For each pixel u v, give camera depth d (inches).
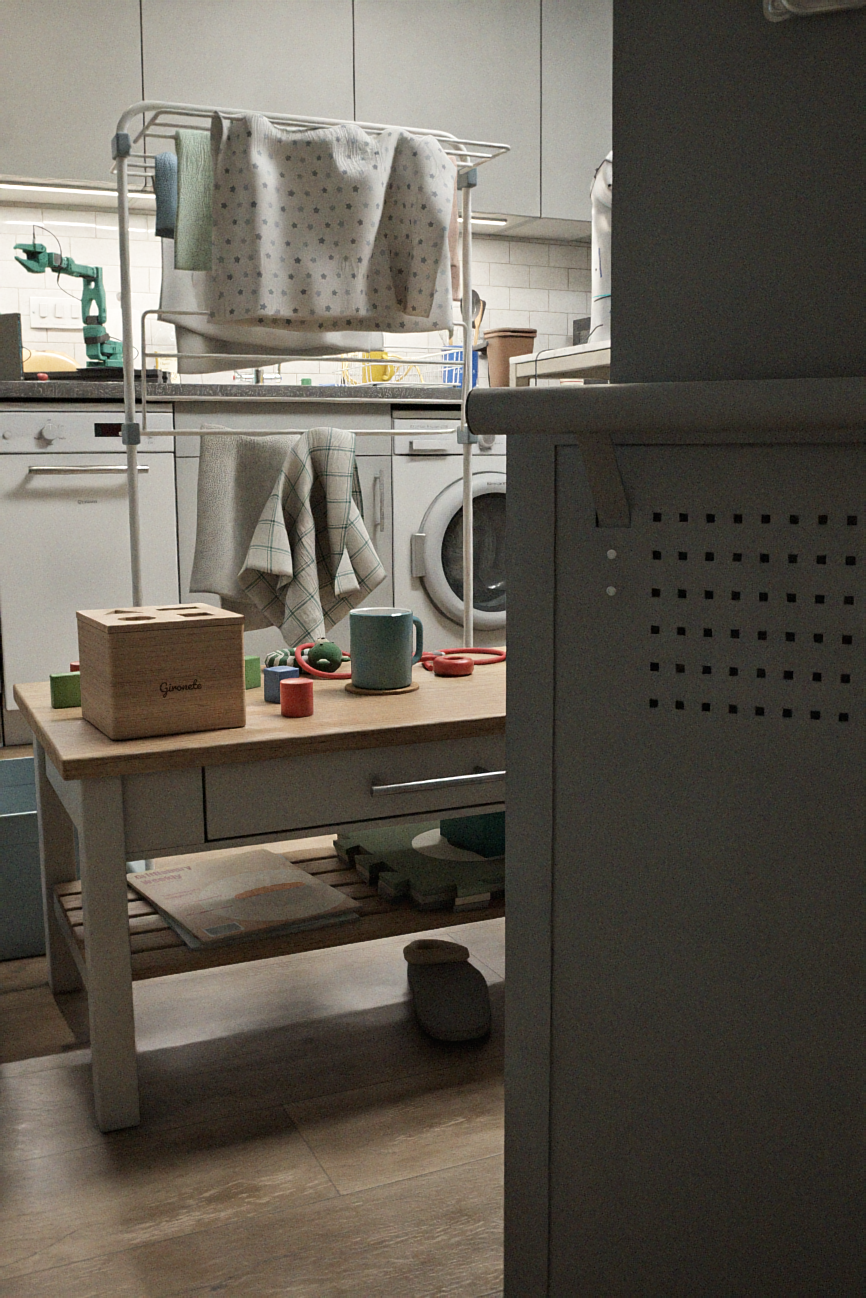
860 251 27.43
